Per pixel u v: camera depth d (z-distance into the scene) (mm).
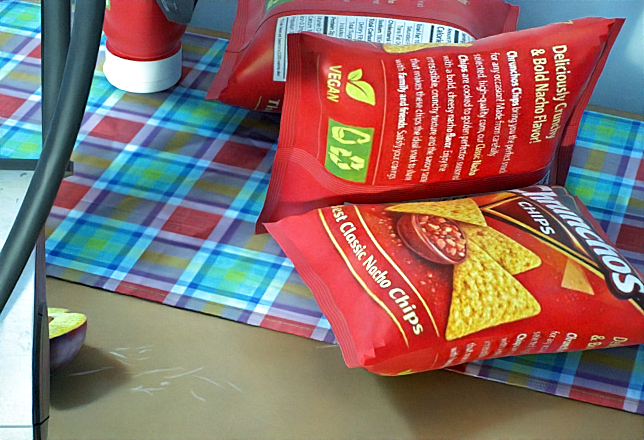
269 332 790
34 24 1048
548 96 794
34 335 453
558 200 799
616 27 800
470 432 735
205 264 832
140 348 774
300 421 736
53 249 836
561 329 741
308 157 811
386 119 775
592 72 807
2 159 452
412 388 760
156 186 892
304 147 810
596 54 795
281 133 803
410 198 816
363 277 745
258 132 947
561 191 813
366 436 729
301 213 831
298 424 734
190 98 976
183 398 744
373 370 706
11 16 1056
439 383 764
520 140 803
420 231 755
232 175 906
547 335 742
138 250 839
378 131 777
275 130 950
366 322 718
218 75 909
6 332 449
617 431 741
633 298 742
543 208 783
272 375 762
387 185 803
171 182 896
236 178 903
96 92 976
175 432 724
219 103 973
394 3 918
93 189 886
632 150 954
